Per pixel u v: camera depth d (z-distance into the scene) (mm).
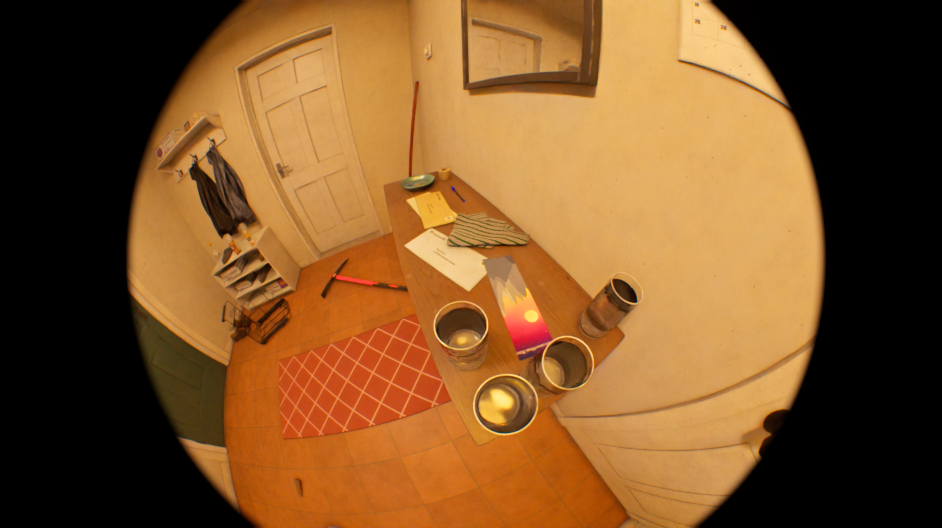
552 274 429
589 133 256
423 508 369
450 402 826
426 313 363
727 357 99
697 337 159
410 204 671
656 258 225
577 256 404
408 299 1304
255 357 772
